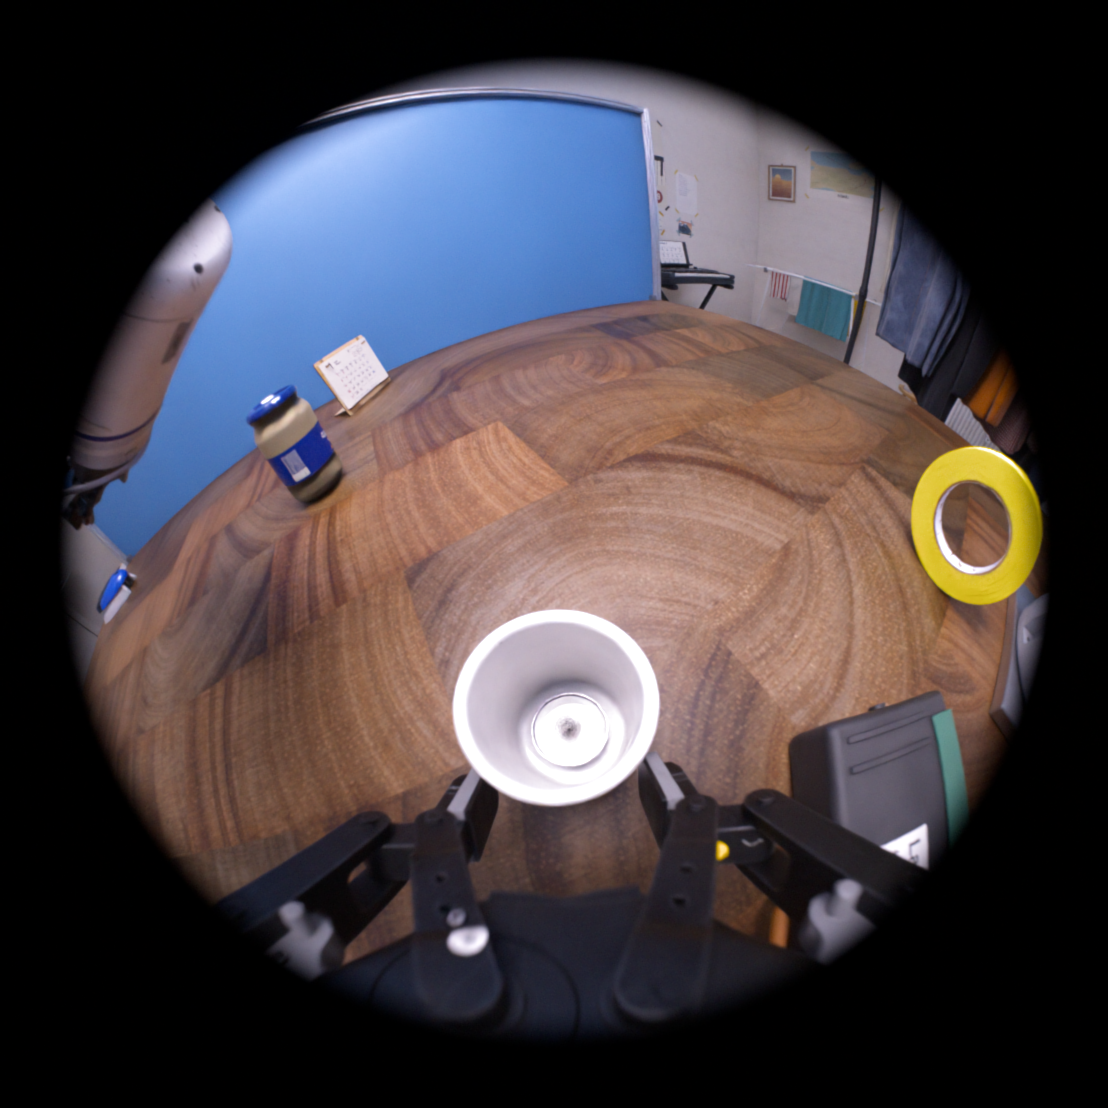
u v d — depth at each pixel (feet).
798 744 0.415
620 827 0.429
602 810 0.454
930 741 0.256
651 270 2.578
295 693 0.638
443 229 1.605
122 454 0.317
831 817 0.269
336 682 0.654
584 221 1.969
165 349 0.235
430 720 0.589
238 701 0.620
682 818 0.207
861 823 0.234
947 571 0.505
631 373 1.455
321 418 1.837
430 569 0.836
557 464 1.039
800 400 1.211
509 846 0.425
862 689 0.473
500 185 1.491
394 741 0.562
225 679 0.666
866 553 0.671
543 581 0.770
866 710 0.444
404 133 0.881
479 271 1.984
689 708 0.546
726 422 1.109
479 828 0.265
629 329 2.009
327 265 1.379
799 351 1.697
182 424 1.356
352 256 1.432
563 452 1.077
